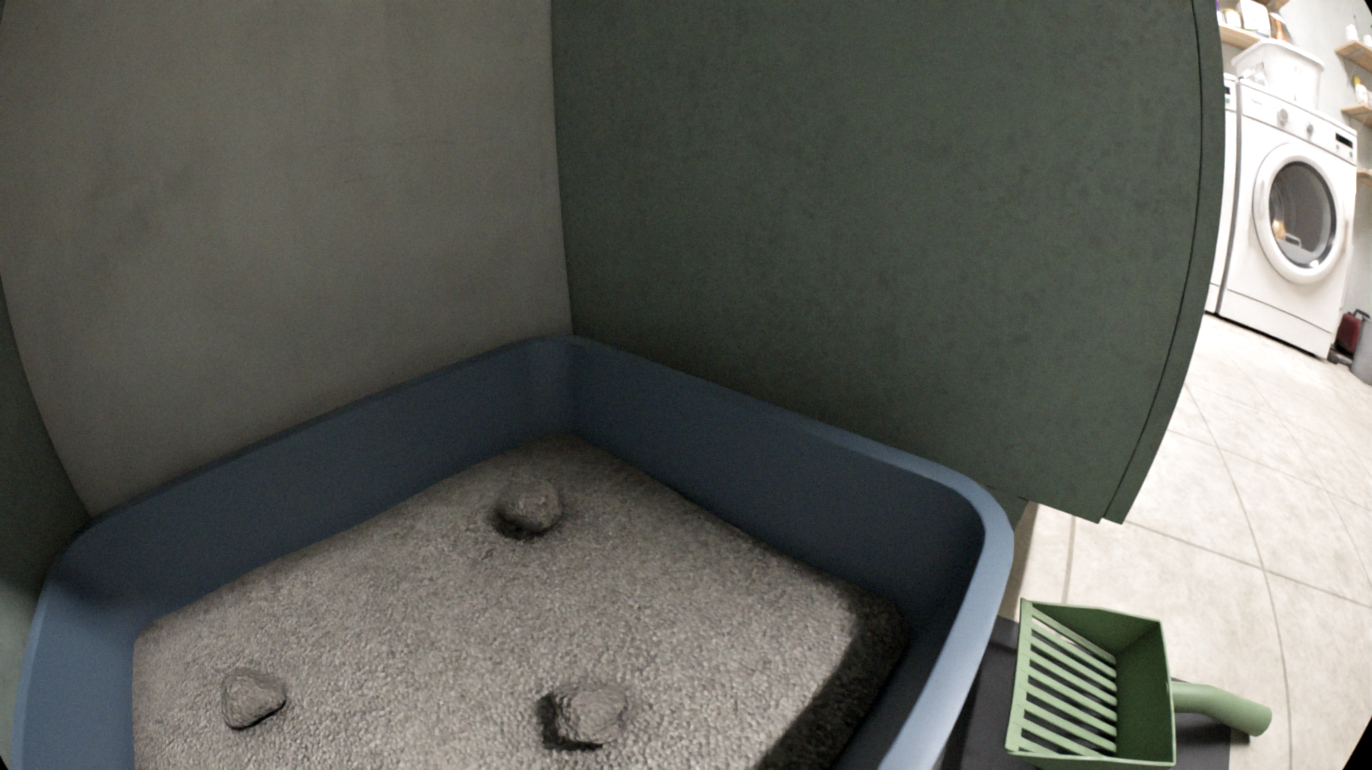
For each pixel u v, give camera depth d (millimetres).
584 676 211
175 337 244
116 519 152
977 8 182
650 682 207
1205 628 174
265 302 309
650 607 255
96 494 181
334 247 348
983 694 215
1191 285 148
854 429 351
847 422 353
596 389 404
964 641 128
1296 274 587
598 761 167
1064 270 207
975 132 218
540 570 285
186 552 199
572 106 452
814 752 165
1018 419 254
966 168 231
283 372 336
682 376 342
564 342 419
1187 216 139
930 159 245
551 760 168
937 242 261
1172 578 237
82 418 169
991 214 230
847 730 173
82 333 164
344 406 310
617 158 433
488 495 353
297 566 257
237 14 196
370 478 321
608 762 166
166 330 236
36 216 99
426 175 397
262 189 279
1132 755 116
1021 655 198
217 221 254
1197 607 196
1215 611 181
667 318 458
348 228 354
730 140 341
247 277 290
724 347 419
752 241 361
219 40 195
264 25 221
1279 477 265
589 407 417
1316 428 301
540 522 303
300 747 136
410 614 236
